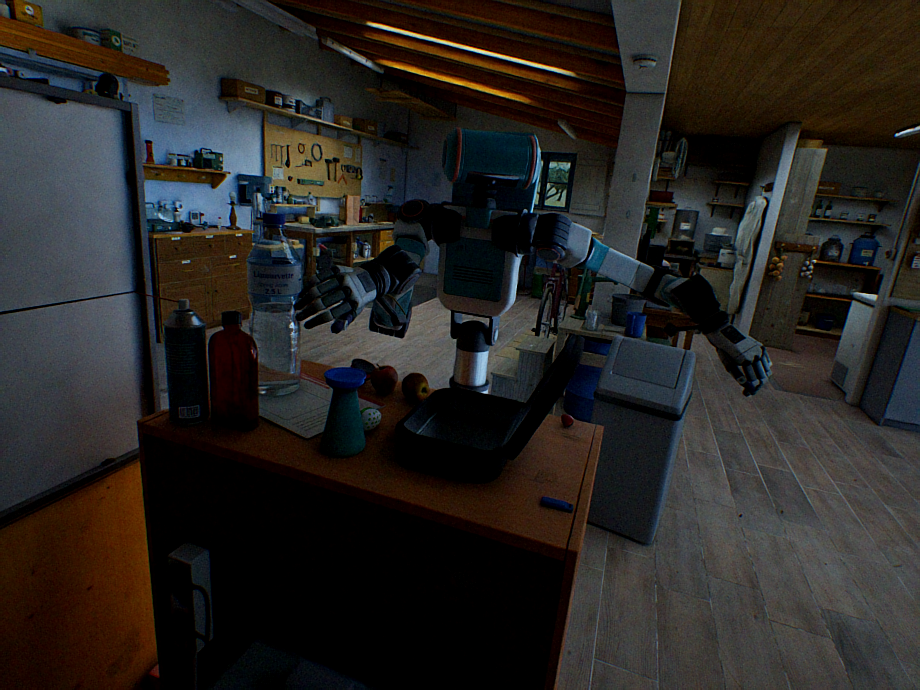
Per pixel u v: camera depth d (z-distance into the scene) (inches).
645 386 82.59
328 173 254.03
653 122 128.29
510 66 157.79
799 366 206.63
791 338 229.98
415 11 135.17
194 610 36.26
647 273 53.78
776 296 228.19
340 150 262.60
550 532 28.21
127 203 42.69
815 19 105.59
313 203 251.86
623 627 69.26
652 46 91.31
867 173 257.62
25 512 38.55
